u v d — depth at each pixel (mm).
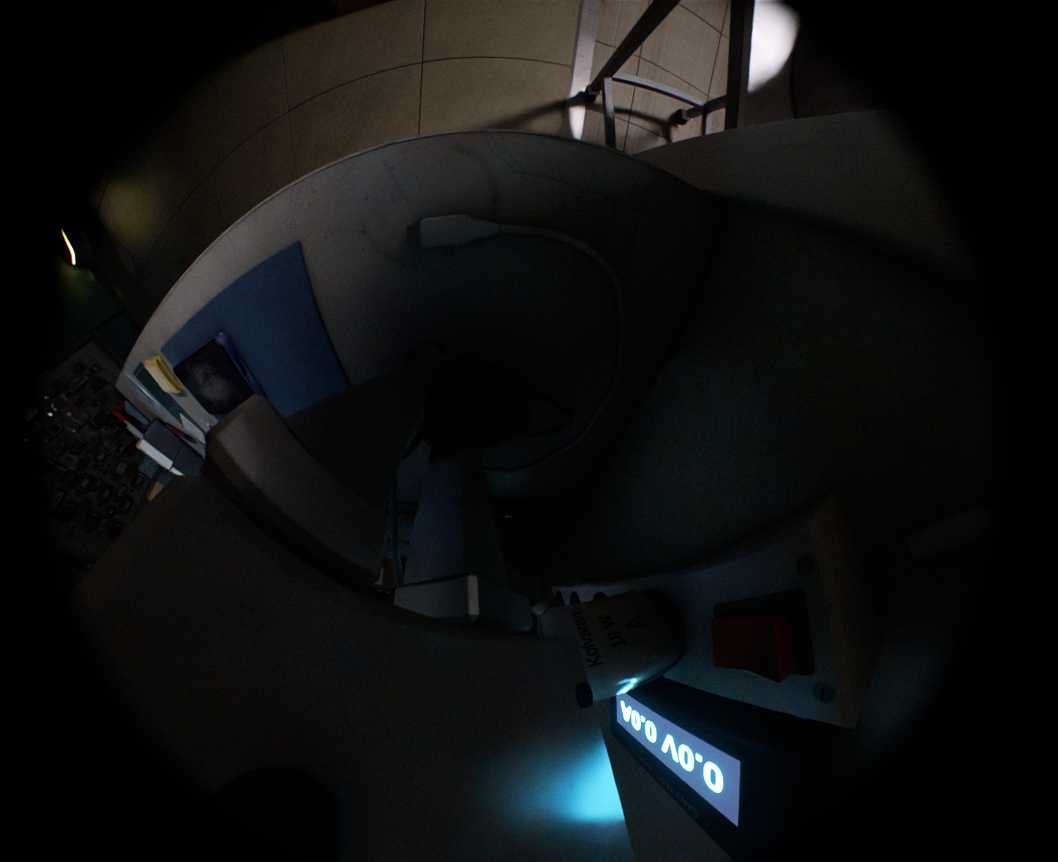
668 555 111
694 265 70
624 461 179
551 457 194
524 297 91
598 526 222
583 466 219
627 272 79
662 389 129
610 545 191
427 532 60
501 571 60
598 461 213
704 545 84
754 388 61
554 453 191
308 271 57
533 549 544
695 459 100
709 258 67
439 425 109
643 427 153
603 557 202
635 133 267
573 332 106
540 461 200
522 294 90
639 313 96
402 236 61
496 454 191
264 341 72
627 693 66
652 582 73
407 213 53
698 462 98
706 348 87
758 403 59
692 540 94
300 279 56
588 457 206
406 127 229
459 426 96
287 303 62
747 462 65
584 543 257
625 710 59
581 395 142
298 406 120
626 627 57
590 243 70
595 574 215
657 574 75
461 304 91
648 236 64
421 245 66
